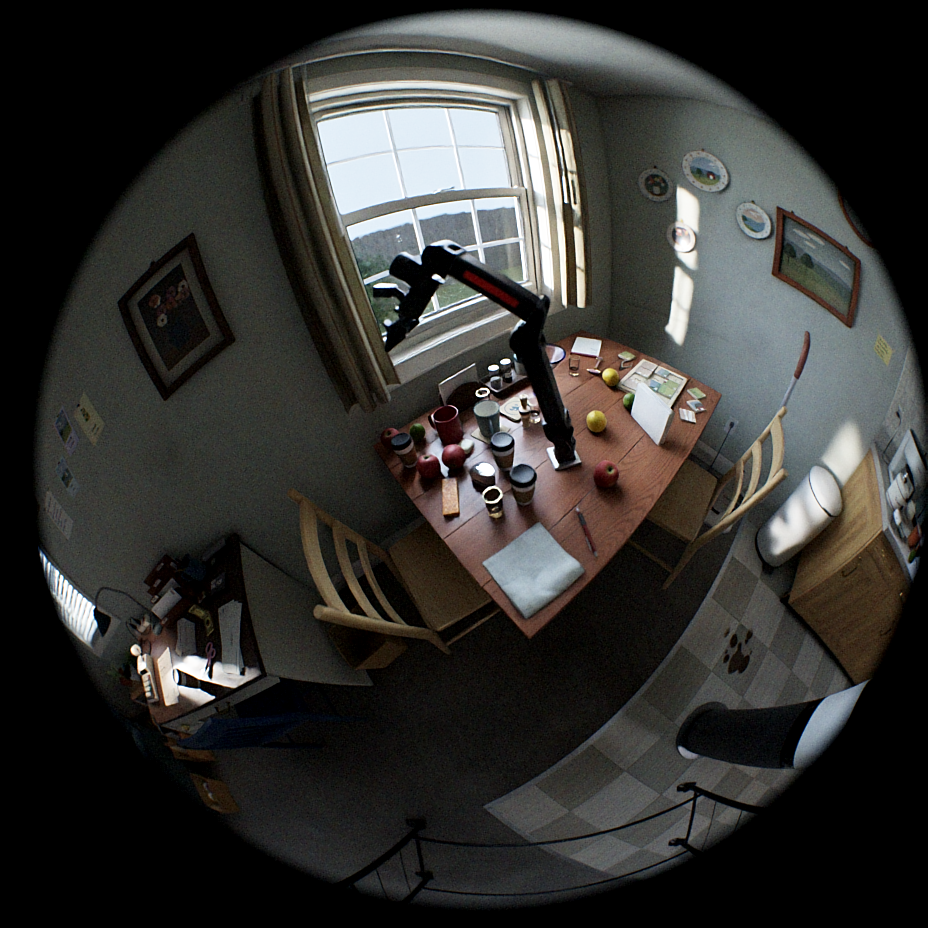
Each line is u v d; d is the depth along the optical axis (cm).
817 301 40.9
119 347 23.5
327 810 41.7
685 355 130.3
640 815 31.4
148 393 38.6
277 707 57.4
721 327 100.7
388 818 45.8
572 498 71.3
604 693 85.9
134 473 41.1
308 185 33.6
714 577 105.9
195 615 50.4
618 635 102.5
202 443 59.8
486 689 96.8
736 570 103.4
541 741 76.1
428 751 77.0
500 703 91.5
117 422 31.0
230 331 50.8
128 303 19.9
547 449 82.3
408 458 83.2
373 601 131.4
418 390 107.1
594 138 68.3
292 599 94.8
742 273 72.1
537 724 82.2
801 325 57.2
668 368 104.2
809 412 72.2
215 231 31.4
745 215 48.5
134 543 44.4
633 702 79.0
